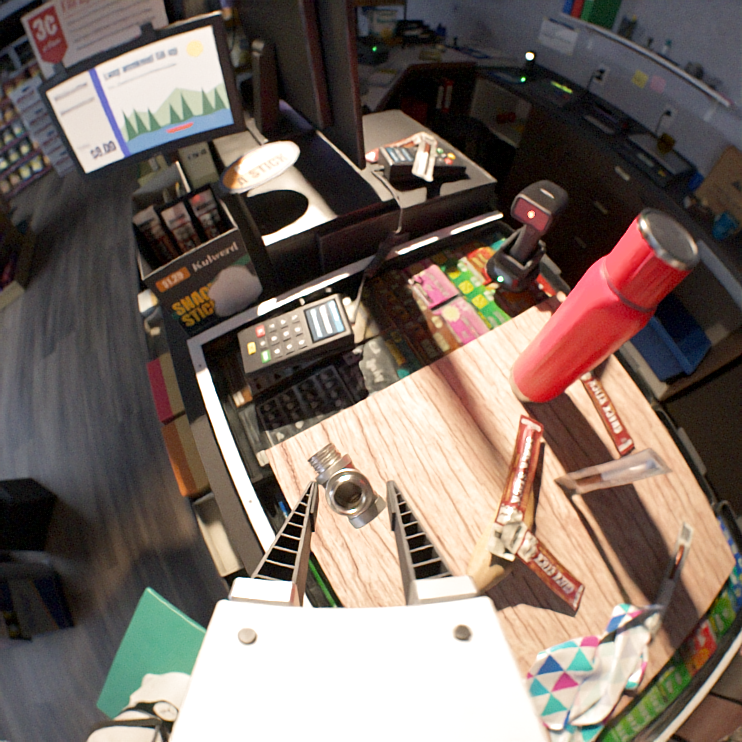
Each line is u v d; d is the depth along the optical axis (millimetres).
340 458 199
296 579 116
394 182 624
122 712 243
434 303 611
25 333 1699
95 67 339
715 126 823
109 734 180
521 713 53
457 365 511
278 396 533
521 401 485
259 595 101
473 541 397
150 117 461
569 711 262
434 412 478
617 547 378
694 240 947
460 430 466
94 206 2305
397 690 64
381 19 1278
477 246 679
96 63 334
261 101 607
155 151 521
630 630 303
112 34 309
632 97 1114
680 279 211
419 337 575
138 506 1274
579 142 1220
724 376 1031
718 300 1202
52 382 1537
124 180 2458
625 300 255
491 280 641
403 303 606
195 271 472
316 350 486
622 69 1059
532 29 1319
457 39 1684
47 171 2840
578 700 264
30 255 2044
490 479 434
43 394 1500
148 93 422
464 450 453
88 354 1626
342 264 636
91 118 411
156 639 405
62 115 378
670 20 681
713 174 884
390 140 707
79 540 1163
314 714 56
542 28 1263
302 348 483
